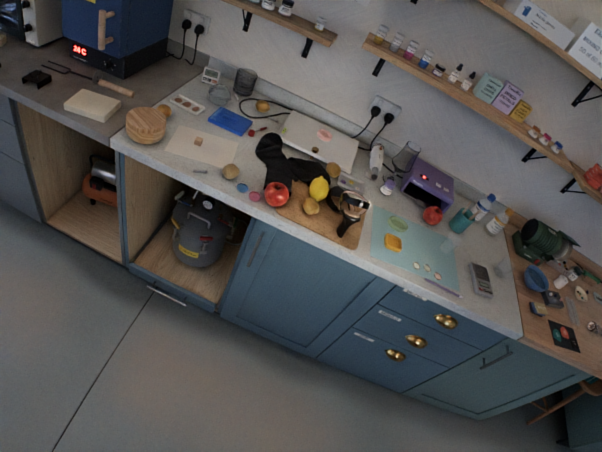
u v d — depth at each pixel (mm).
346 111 1401
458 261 1177
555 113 1145
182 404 1360
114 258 1545
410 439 1592
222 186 1003
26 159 1239
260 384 1538
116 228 1648
